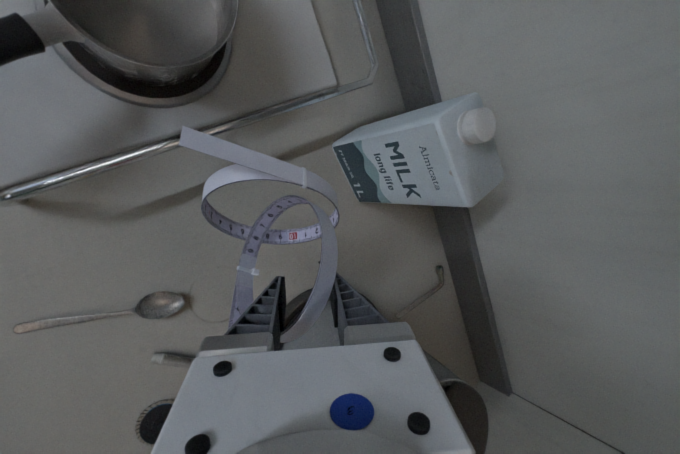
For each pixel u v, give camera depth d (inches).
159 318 13.83
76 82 11.84
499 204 18.04
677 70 10.54
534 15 13.04
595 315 16.27
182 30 12.77
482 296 21.31
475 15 14.85
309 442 2.81
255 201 15.84
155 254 13.92
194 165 14.39
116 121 12.51
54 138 11.66
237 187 15.37
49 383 12.50
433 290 21.89
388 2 17.60
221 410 3.80
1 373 11.80
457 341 23.90
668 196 12.05
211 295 15.17
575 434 20.03
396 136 13.17
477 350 24.14
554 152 14.60
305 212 17.18
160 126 13.23
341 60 17.53
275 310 6.46
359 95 18.24
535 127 14.80
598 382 17.74
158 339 14.22
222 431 3.55
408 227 20.75
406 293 21.10
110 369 13.44
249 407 3.84
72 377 12.83
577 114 13.28
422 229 21.35
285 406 3.84
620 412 17.43
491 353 23.00
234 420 3.67
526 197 16.58
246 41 14.61
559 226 15.84
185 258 14.50
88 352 13.02
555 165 14.80
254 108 15.04
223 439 3.46
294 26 15.64
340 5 17.25
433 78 17.69
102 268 13.04
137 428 13.93
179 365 14.16
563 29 12.48
